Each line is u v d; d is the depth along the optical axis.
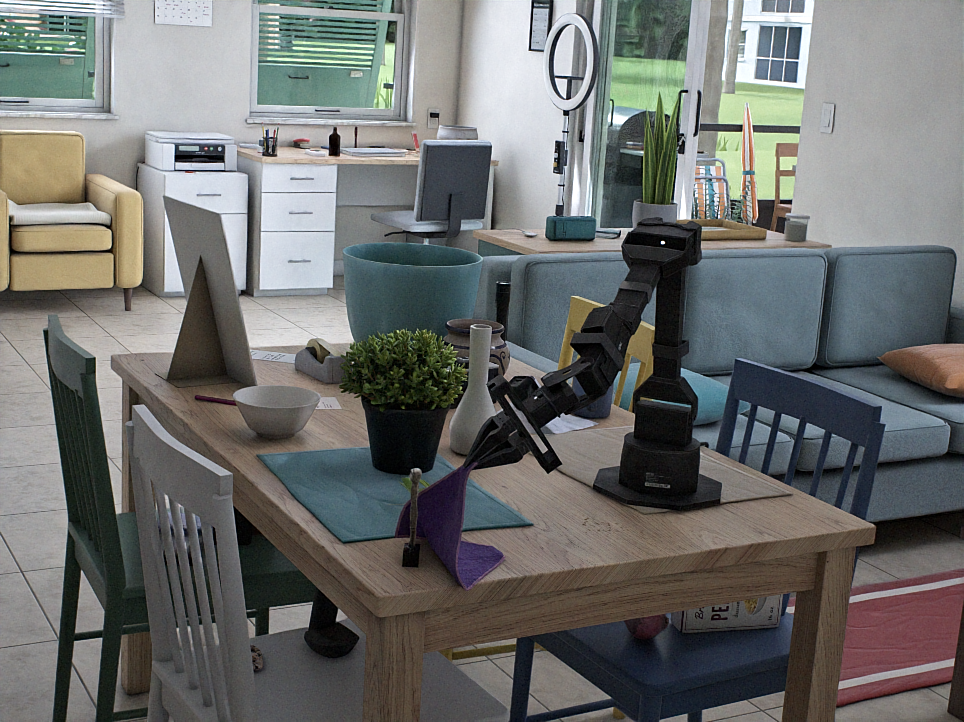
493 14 8.155
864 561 4.262
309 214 7.652
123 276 7.022
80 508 2.836
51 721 3.018
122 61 7.629
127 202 6.948
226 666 2.008
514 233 4.863
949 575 4.160
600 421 2.750
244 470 2.323
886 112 5.487
